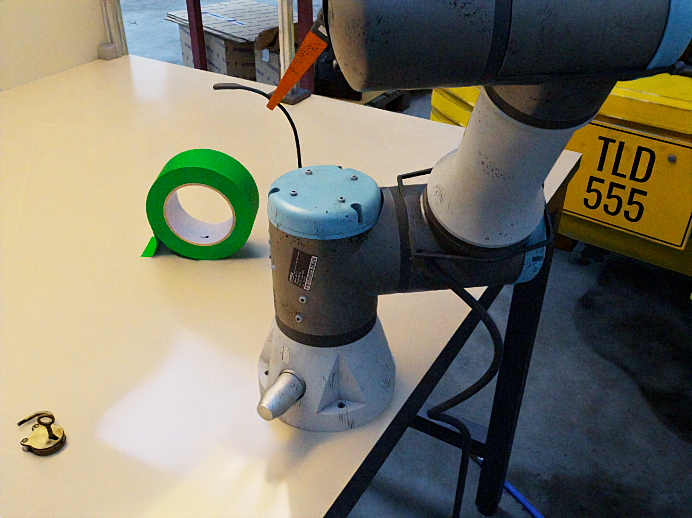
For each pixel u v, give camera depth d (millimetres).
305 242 497
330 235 491
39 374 638
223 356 661
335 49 334
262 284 763
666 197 1256
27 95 1265
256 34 3269
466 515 1528
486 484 1474
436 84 336
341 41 320
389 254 513
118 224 872
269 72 3243
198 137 1108
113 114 1189
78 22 1385
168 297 741
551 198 947
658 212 1278
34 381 630
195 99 1254
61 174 991
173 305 729
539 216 499
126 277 772
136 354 663
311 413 569
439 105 1618
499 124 400
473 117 429
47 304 729
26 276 773
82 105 1224
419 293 751
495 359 529
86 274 777
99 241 837
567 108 363
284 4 1160
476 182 453
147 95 1270
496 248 493
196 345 675
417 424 1497
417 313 721
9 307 724
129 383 629
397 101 3590
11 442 569
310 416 571
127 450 563
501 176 435
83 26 1399
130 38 4734
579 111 368
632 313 2155
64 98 1254
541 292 1178
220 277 774
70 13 1363
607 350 2004
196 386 626
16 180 973
